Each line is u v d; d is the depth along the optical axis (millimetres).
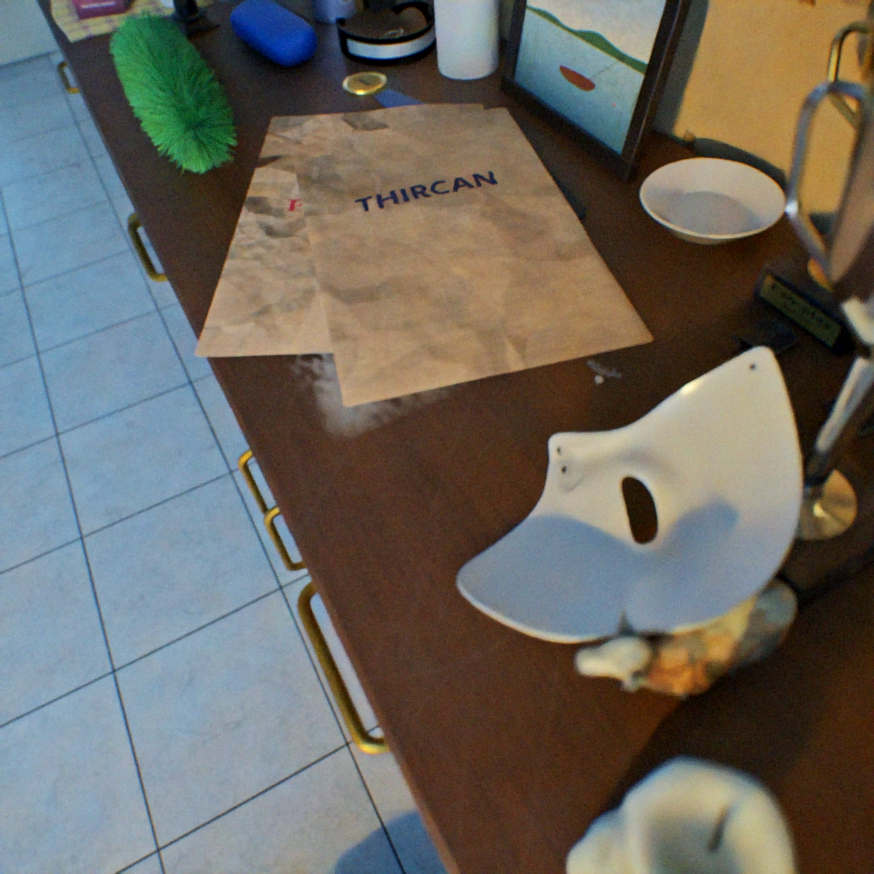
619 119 597
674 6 510
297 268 564
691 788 206
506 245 559
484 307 515
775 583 295
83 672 1250
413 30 851
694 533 344
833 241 240
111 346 1809
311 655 1239
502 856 294
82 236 2145
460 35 721
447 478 420
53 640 1294
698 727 321
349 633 362
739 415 348
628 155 593
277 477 430
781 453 330
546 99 675
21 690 1236
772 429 335
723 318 492
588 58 610
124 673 1244
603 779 310
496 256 551
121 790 1118
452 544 391
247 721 1174
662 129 671
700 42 589
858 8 465
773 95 547
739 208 559
